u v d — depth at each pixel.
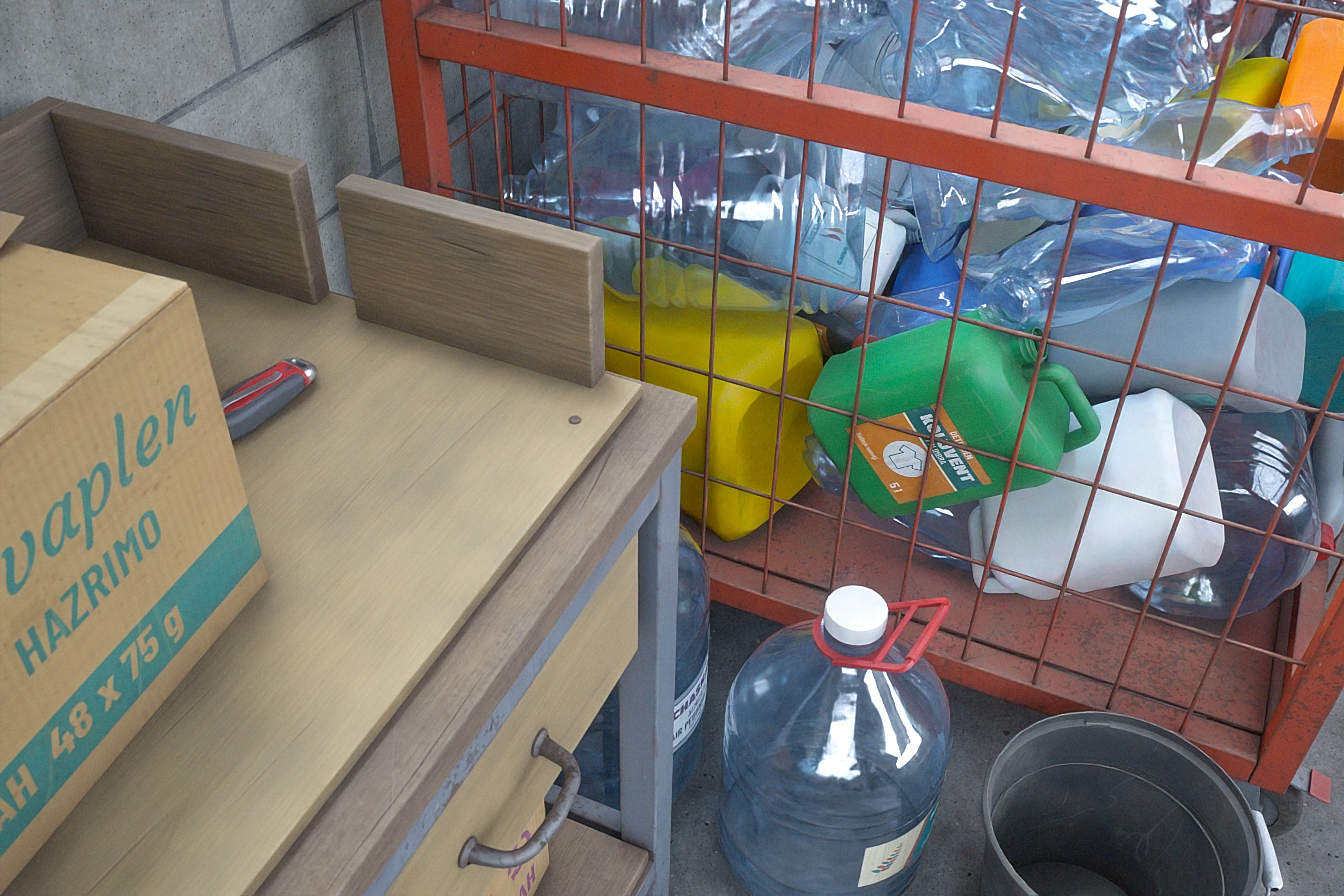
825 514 1.464
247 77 1.319
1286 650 1.526
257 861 0.654
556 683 0.900
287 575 0.806
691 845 1.533
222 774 0.693
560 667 0.898
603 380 0.964
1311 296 1.444
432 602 0.791
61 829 0.665
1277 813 1.499
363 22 1.469
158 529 0.685
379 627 0.775
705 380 1.458
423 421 0.924
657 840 1.294
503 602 0.809
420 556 0.821
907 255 1.845
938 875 1.509
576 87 1.250
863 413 1.360
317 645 0.763
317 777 0.693
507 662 0.775
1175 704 1.456
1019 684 1.484
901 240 1.641
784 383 1.368
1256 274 1.588
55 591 0.620
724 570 1.608
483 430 0.917
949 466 1.357
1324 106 1.661
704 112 1.207
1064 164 1.091
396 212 0.932
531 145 1.923
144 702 0.710
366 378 0.960
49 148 1.037
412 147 1.383
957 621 1.544
